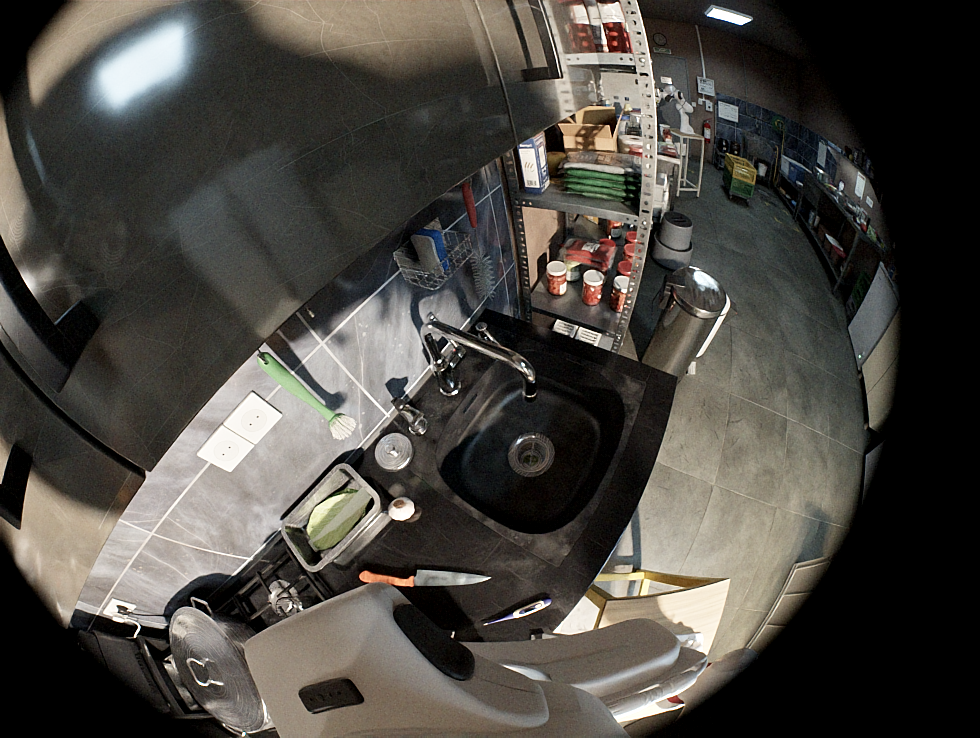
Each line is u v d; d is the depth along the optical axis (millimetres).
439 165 133
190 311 71
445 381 659
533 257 1120
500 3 115
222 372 85
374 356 602
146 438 62
